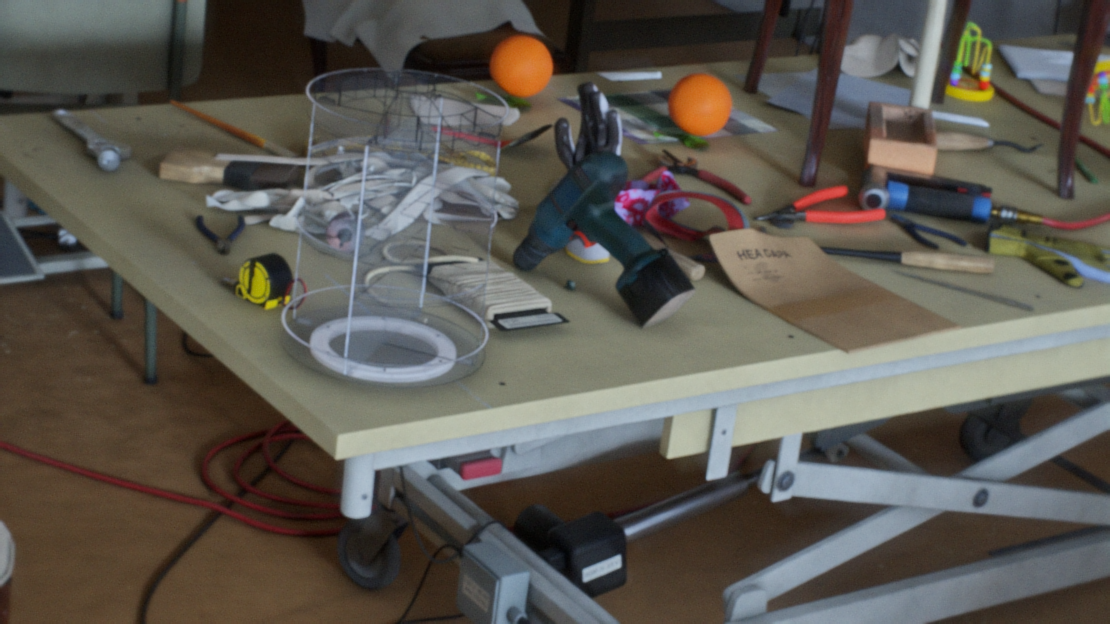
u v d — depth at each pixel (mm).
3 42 4166
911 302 3144
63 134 3373
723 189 3504
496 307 2889
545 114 3746
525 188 3400
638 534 3703
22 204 3406
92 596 3789
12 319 4767
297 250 3061
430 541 4095
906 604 3624
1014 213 3485
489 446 2747
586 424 2823
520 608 3498
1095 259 3373
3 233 4913
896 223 3448
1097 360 3368
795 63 4209
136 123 3458
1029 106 4085
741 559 4174
